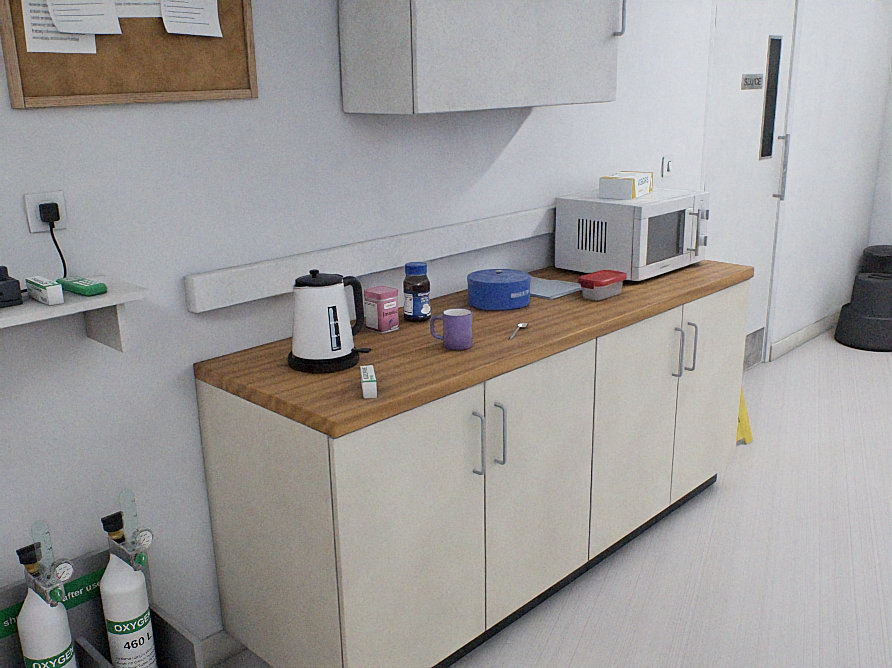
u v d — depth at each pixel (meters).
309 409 1.908
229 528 2.292
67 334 1.978
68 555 2.084
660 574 2.871
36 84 1.809
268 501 2.114
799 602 2.704
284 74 2.257
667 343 2.841
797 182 4.717
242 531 2.245
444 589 2.244
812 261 5.089
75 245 1.951
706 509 3.286
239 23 2.119
